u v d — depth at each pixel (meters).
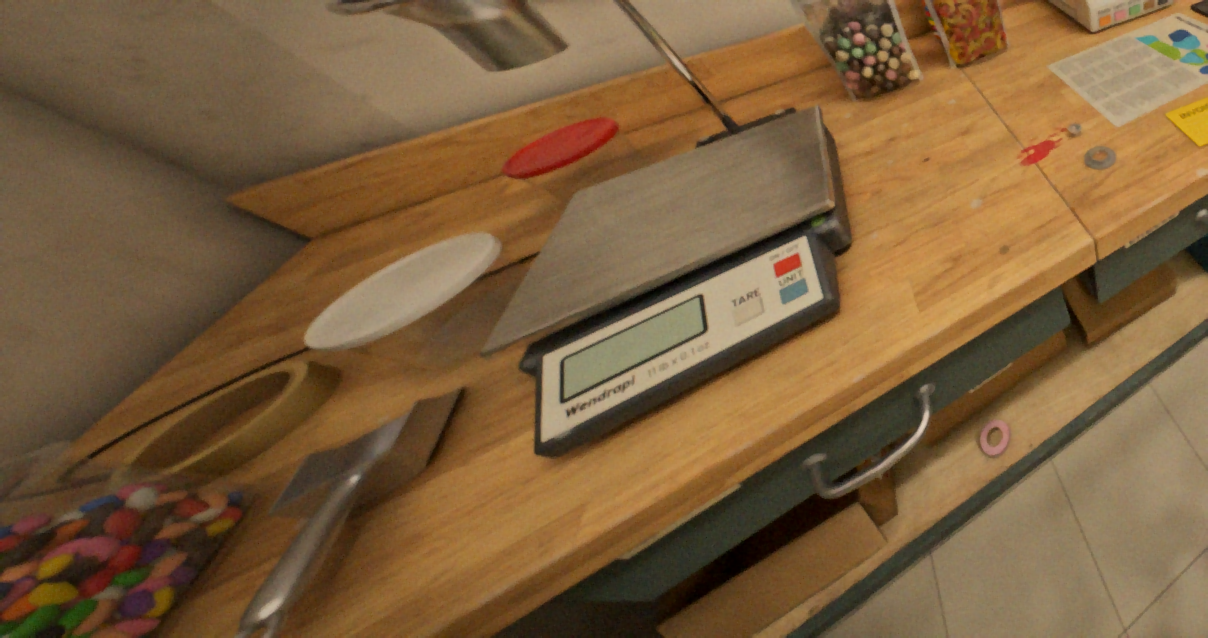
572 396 0.306
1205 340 1.138
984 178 0.492
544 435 0.293
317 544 0.262
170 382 0.406
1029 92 0.626
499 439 0.327
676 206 0.408
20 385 0.370
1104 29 0.760
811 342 0.358
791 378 0.337
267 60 0.491
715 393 0.335
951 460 0.845
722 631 0.633
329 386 0.375
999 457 0.839
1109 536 0.862
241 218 0.523
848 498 0.813
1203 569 0.810
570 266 0.363
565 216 0.417
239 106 0.497
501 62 0.289
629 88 0.647
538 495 0.294
